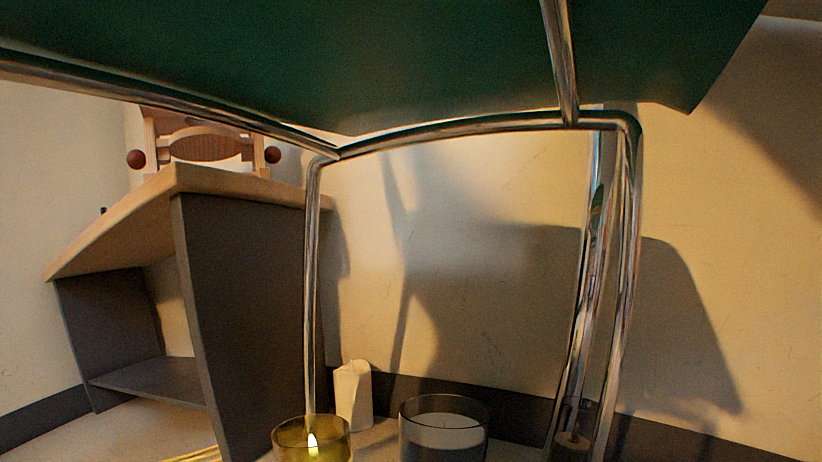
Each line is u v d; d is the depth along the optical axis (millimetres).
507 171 372
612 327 238
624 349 239
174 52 93
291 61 124
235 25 86
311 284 371
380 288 552
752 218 253
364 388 587
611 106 213
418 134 220
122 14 59
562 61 101
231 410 456
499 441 593
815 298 251
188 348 876
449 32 104
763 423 364
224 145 364
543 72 133
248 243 392
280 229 435
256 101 163
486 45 113
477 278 477
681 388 413
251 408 494
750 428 379
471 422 359
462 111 206
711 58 74
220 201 326
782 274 264
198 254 329
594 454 298
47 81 66
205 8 71
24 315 527
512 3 80
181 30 80
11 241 435
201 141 333
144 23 68
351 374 562
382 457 539
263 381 504
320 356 627
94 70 79
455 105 193
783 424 346
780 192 217
